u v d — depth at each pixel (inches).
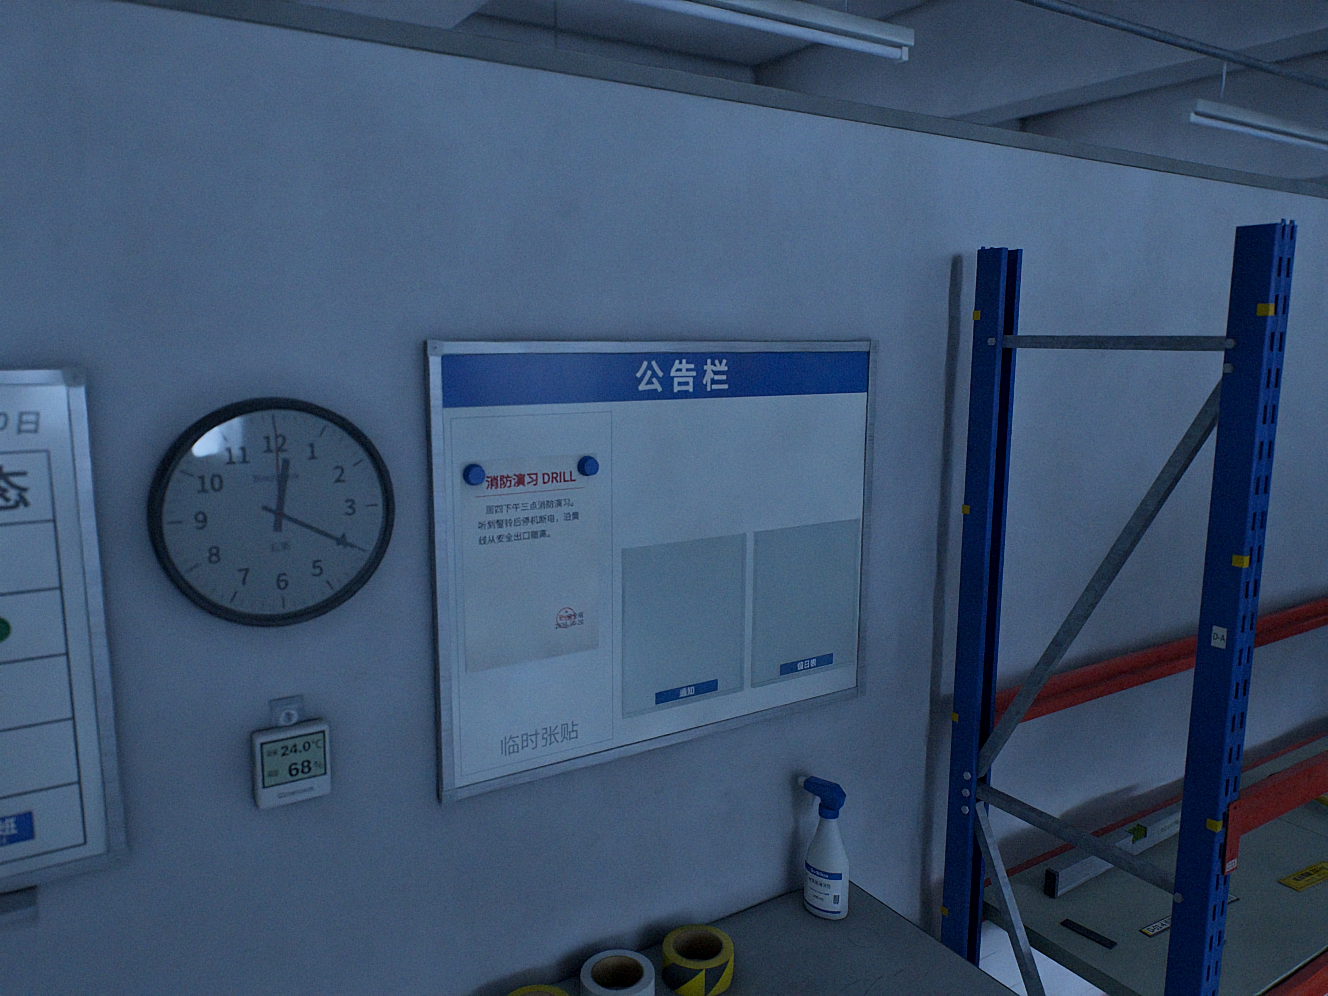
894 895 75.85
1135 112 224.25
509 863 56.85
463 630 52.69
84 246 41.51
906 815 75.33
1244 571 53.93
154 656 45.14
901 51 97.49
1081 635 84.60
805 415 63.64
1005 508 69.33
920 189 67.20
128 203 42.16
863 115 63.38
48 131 40.29
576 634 56.52
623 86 54.06
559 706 56.58
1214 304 88.80
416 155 48.48
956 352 71.34
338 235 47.01
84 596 42.79
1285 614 97.26
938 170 67.88
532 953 58.55
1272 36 119.68
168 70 42.29
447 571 51.55
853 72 180.03
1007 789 81.86
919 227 67.64
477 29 171.29
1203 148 211.98
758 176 59.76
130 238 42.38
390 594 50.81
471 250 50.66
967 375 72.31
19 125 39.75
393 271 48.65
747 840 66.72
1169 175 82.45
